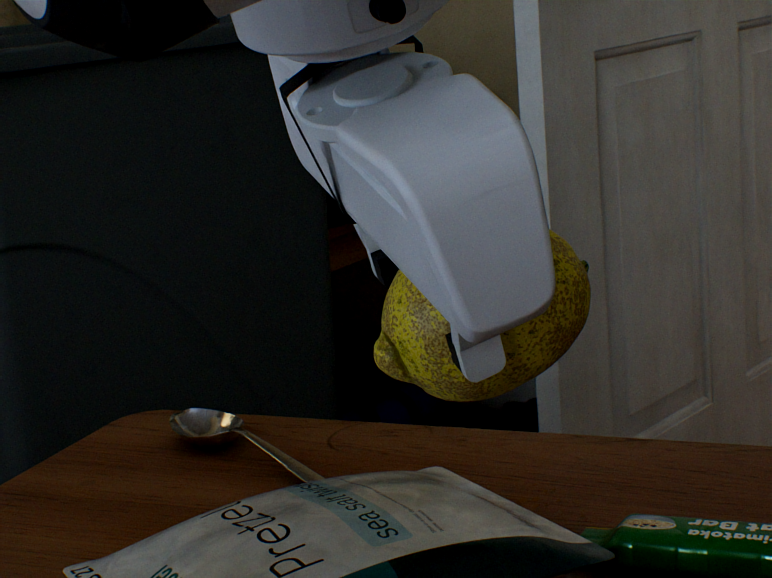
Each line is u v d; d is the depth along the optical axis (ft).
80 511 2.642
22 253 4.887
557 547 2.086
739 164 7.237
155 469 2.829
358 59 2.004
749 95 7.288
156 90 5.099
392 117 1.753
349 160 1.946
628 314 6.545
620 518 2.417
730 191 7.187
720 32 6.980
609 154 6.340
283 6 1.710
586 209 6.202
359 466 2.755
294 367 5.680
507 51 9.300
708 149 6.981
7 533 2.567
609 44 6.236
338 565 1.976
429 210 1.648
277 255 5.553
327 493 2.207
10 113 4.770
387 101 1.793
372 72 1.926
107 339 5.130
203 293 5.339
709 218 7.044
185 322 5.330
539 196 1.686
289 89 1.942
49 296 4.969
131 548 2.175
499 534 2.079
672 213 6.775
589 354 6.312
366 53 1.772
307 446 2.889
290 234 5.586
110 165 5.021
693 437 7.098
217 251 5.357
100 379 5.134
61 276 4.986
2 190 4.791
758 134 7.379
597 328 6.345
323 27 1.711
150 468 2.836
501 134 1.675
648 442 2.758
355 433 2.943
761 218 7.480
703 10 6.836
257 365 5.550
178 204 5.218
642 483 2.560
